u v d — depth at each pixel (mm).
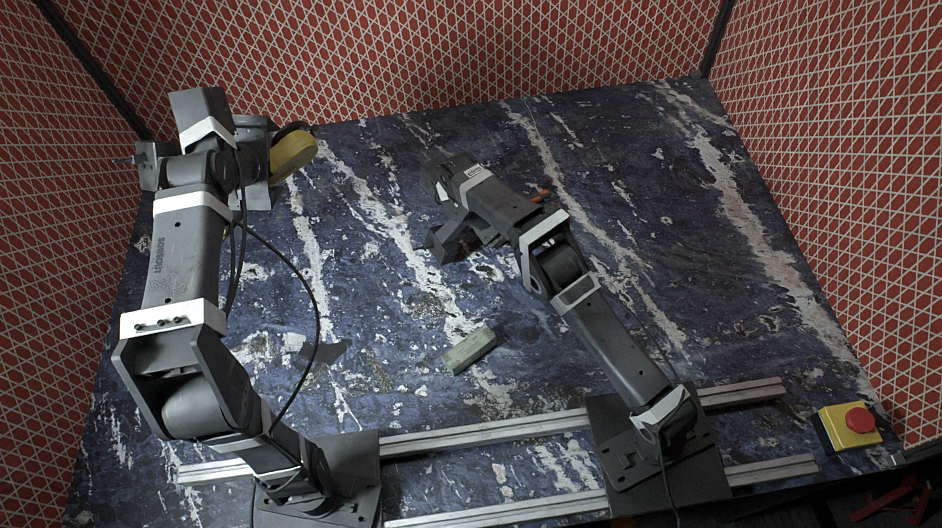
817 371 937
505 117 1309
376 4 1089
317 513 794
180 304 491
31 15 954
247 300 1076
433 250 1060
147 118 1243
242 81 1197
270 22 1089
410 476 882
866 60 826
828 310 997
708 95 1315
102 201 1095
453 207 972
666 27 1226
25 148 905
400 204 1184
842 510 1583
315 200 1203
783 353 958
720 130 1251
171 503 877
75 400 942
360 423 933
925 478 1353
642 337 989
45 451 858
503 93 1329
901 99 771
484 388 955
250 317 1055
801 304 1006
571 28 1197
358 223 1163
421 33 1159
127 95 1183
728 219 1117
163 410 499
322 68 1198
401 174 1230
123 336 481
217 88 648
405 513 852
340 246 1133
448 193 930
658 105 1304
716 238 1094
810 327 981
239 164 648
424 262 1101
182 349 487
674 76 1353
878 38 795
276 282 1095
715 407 903
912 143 764
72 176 1015
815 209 1006
